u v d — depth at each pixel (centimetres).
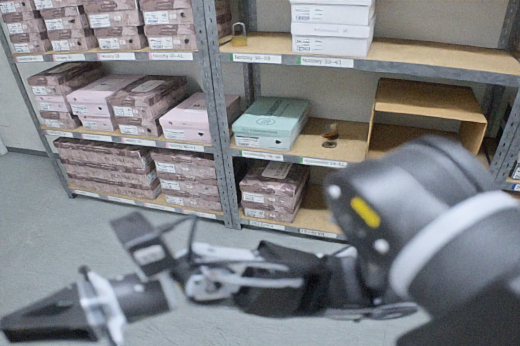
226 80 175.4
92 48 143.8
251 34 147.9
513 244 17.8
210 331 135.1
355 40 110.3
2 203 210.3
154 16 123.3
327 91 164.5
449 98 130.4
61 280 157.7
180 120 151.8
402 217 22.2
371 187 23.5
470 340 16.6
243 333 134.0
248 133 146.9
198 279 35.2
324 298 40.1
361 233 25.3
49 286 154.4
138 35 131.5
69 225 191.5
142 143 164.6
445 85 142.5
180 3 117.0
